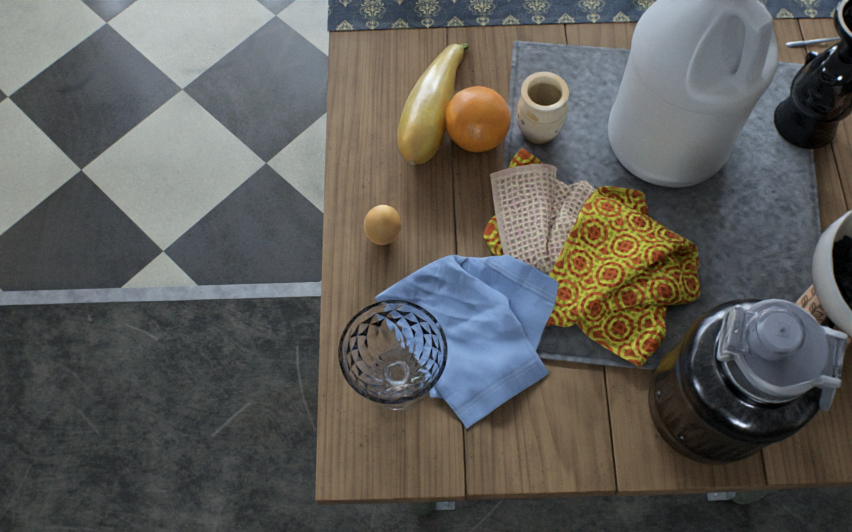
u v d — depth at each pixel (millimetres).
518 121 1040
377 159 1073
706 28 826
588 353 956
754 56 830
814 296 952
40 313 1820
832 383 693
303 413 1716
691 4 832
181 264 1859
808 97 983
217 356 1770
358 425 934
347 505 1639
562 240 978
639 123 956
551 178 1013
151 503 1649
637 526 1607
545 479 904
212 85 2054
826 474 897
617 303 952
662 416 876
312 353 1767
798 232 1011
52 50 2113
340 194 1053
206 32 2121
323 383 955
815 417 923
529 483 903
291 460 1677
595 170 1053
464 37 1148
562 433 924
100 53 2104
